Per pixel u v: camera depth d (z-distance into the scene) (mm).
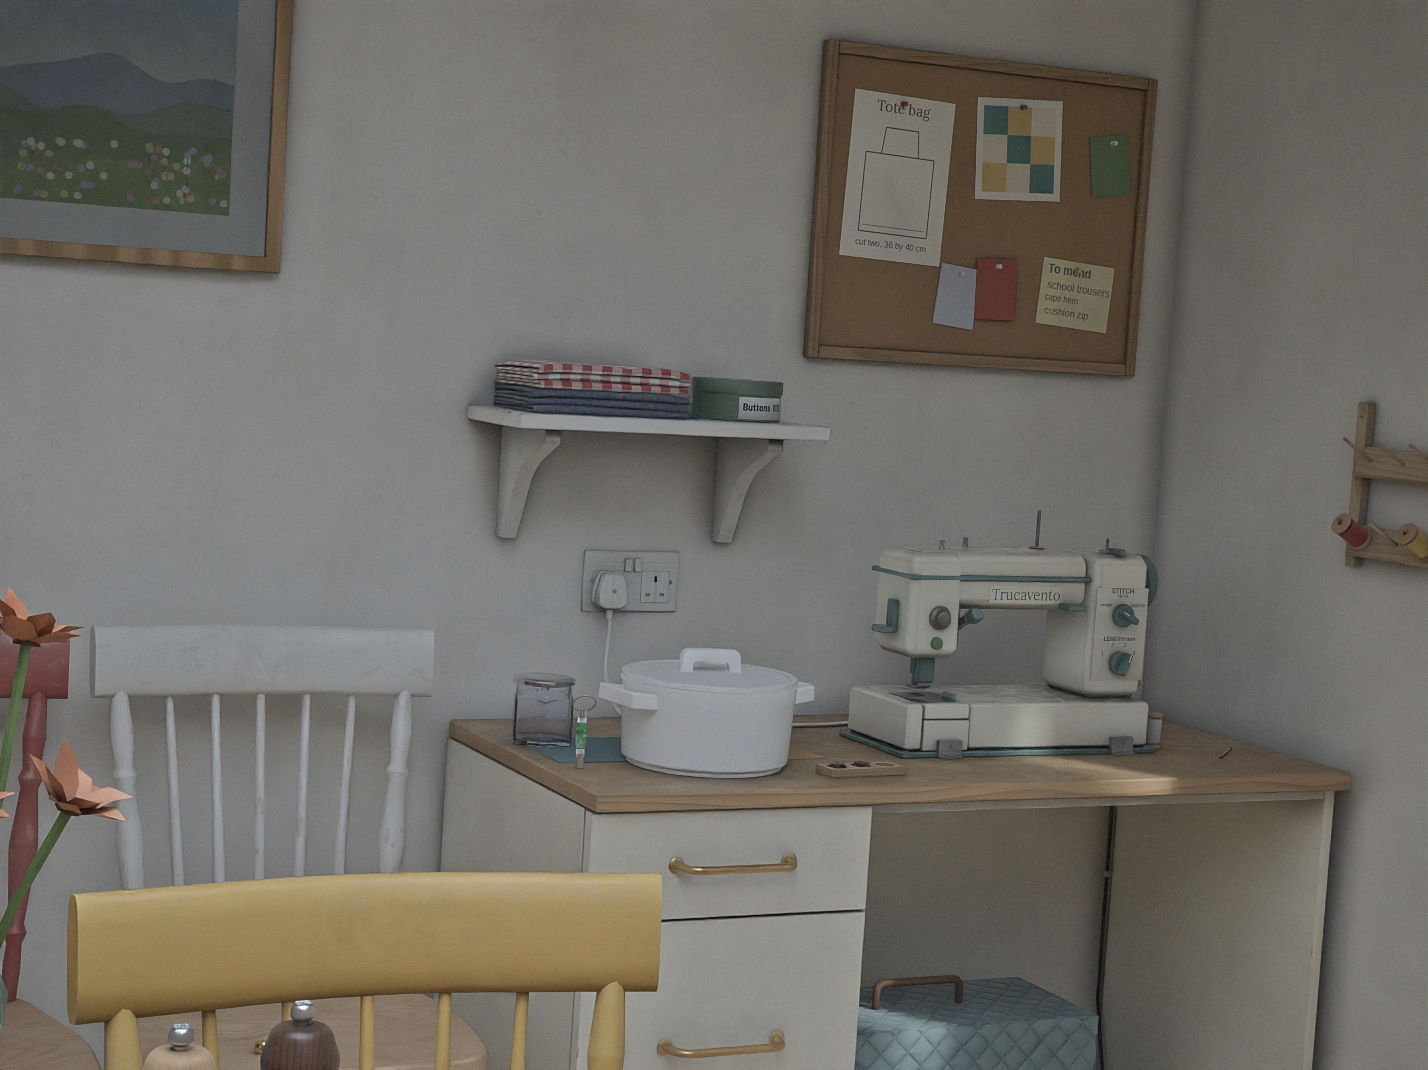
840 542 3634
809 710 3639
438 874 1829
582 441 3438
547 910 1845
